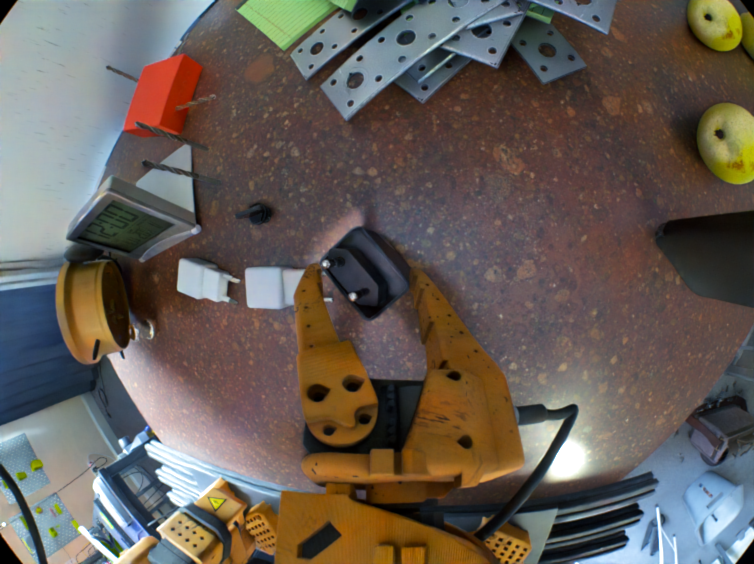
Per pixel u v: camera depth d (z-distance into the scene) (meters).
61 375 1.072
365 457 0.060
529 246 0.178
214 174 0.229
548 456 0.088
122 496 0.334
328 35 0.175
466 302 0.191
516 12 0.114
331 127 0.201
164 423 0.285
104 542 0.507
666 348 0.156
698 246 0.108
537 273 0.179
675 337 0.153
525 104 0.168
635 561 0.728
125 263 0.273
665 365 0.156
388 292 0.146
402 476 0.057
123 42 0.172
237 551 0.181
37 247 0.234
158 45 0.215
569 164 0.166
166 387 0.273
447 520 0.182
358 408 0.069
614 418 0.170
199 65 0.219
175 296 0.252
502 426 0.074
